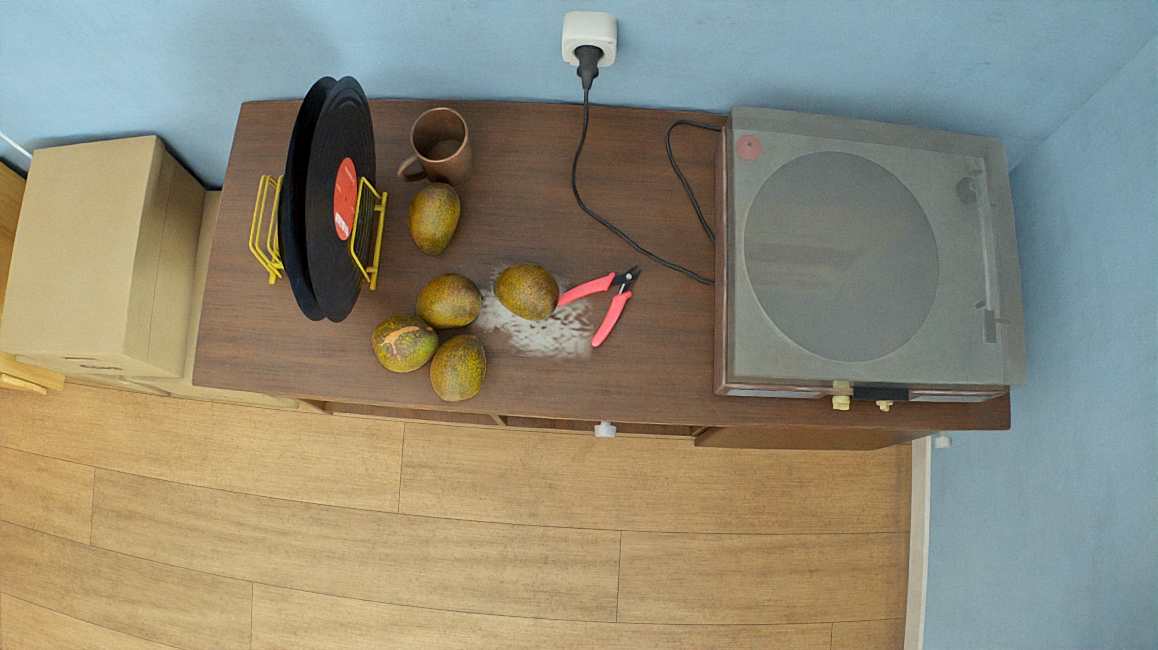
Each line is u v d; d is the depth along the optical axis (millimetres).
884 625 1555
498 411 1055
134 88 1143
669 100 1169
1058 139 1092
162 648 1525
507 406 1056
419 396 1058
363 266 1067
